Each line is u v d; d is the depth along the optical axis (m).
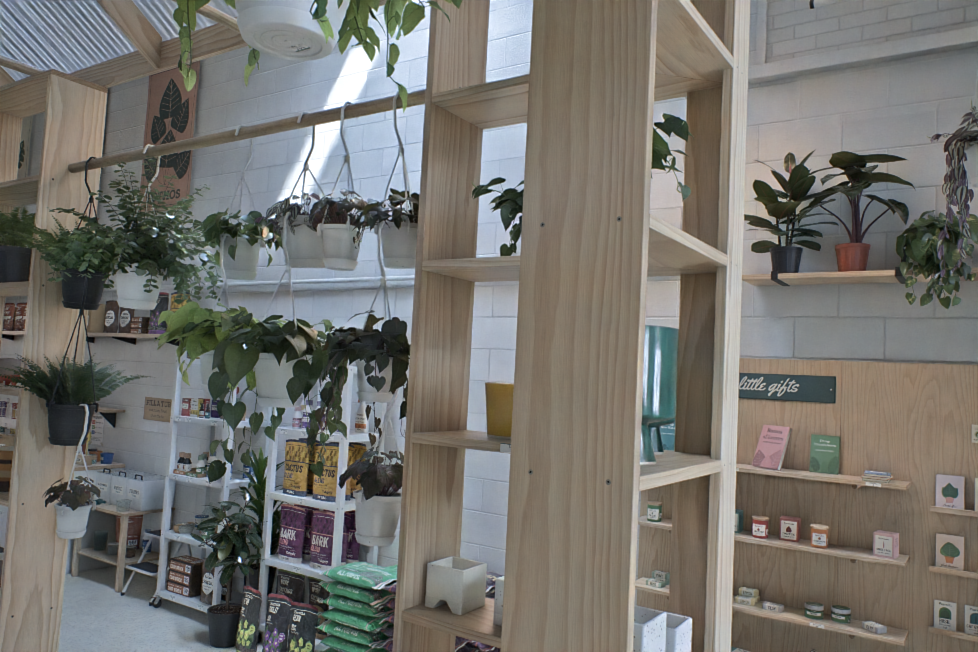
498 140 4.933
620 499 0.977
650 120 1.009
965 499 3.353
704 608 1.338
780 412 3.812
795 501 3.738
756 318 3.936
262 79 6.305
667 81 1.391
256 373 1.797
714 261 1.253
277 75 6.204
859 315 3.670
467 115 1.628
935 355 3.481
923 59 3.611
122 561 6.080
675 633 1.191
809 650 3.647
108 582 6.313
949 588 3.358
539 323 1.066
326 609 4.860
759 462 3.751
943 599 3.367
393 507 1.644
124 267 2.186
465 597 1.489
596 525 0.993
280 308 5.946
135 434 6.867
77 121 2.529
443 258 1.597
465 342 1.665
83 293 2.403
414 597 1.524
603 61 1.045
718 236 1.309
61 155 2.487
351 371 4.852
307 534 5.141
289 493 5.076
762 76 3.956
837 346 3.712
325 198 1.769
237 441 6.092
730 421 1.316
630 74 1.021
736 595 3.853
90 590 6.072
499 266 1.436
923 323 3.518
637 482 0.980
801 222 3.854
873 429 3.576
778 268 3.695
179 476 5.695
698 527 1.355
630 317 0.991
